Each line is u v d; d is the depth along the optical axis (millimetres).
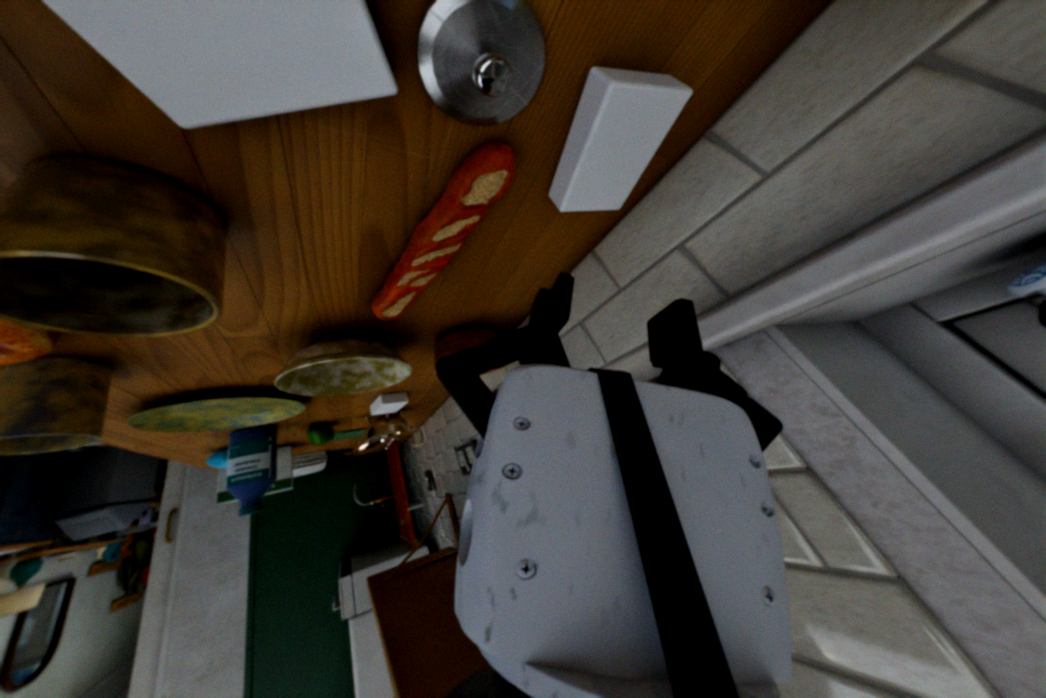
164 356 353
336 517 1377
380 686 869
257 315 326
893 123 168
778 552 95
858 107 179
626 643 72
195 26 117
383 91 150
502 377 582
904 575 182
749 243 229
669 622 69
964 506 168
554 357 129
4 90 137
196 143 173
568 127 218
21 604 2284
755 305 203
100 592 3287
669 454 103
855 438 195
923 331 276
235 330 341
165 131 164
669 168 277
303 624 1153
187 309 201
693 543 88
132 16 111
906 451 182
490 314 458
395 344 473
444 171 226
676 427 111
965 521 163
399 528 1360
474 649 374
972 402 258
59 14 107
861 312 267
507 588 77
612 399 112
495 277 370
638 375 323
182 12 113
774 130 211
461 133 203
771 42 198
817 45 190
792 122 203
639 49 184
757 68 212
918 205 146
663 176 283
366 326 402
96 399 314
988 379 251
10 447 294
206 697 1269
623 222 321
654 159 263
